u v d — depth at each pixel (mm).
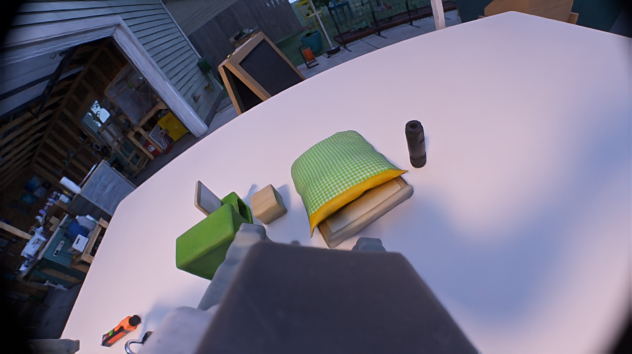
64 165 3872
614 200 99
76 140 3643
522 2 579
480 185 186
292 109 448
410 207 209
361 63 475
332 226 210
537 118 192
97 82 3015
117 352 200
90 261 1502
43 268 1615
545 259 112
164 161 3265
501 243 142
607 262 81
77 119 3218
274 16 5230
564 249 107
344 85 429
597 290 77
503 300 113
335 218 215
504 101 234
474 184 190
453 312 128
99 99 3182
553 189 140
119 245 435
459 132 239
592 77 176
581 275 89
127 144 3885
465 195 188
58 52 1347
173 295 247
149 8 2208
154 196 507
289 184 303
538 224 132
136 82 3332
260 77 873
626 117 123
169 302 240
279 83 999
